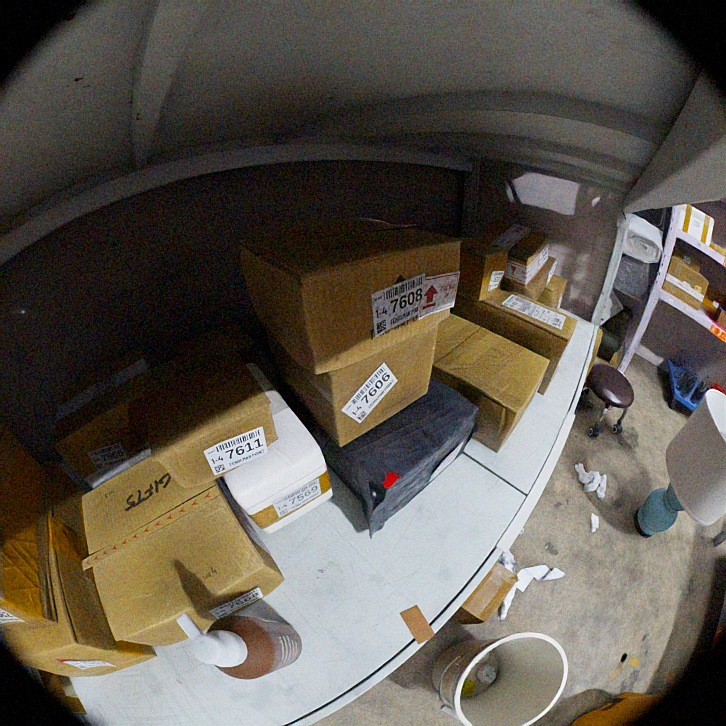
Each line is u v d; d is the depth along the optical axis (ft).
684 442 1.562
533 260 1.553
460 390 1.306
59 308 0.920
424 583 0.812
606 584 1.737
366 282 0.665
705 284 2.485
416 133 1.370
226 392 0.820
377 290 0.700
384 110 0.757
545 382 1.515
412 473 0.911
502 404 1.131
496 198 2.752
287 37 0.250
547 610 1.776
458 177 2.767
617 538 2.175
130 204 1.010
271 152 1.288
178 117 0.529
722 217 1.770
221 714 0.306
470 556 0.878
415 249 0.711
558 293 1.879
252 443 0.811
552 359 1.423
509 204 2.670
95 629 0.288
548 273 1.726
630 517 2.334
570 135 0.651
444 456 1.070
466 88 0.502
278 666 0.408
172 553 0.617
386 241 0.780
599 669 0.826
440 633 1.854
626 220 1.590
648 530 1.947
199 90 0.391
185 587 0.537
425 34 0.247
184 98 0.406
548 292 1.863
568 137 0.688
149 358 1.489
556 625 1.581
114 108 0.274
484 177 2.714
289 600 0.762
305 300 0.594
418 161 2.055
